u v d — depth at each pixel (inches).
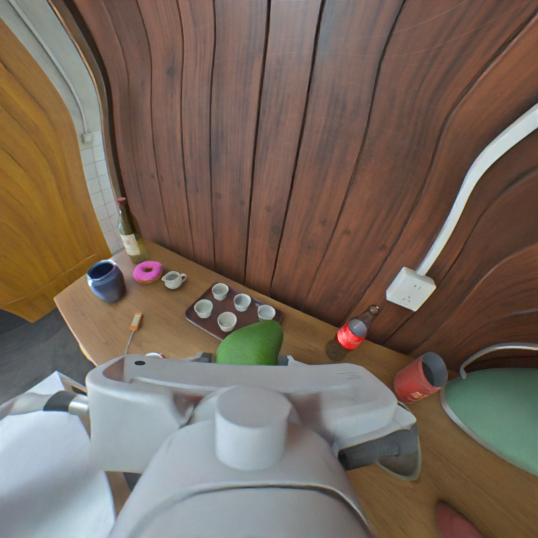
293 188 16.06
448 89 6.97
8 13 29.48
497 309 11.11
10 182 29.07
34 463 10.20
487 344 13.01
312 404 3.38
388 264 15.57
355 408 3.09
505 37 6.13
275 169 15.81
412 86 7.57
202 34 10.49
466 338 14.11
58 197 38.92
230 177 18.27
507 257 9.26
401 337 18.93
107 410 2.40
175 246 29.98
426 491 8.80
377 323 19.59
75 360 37.53
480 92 6.69
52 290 45.37
